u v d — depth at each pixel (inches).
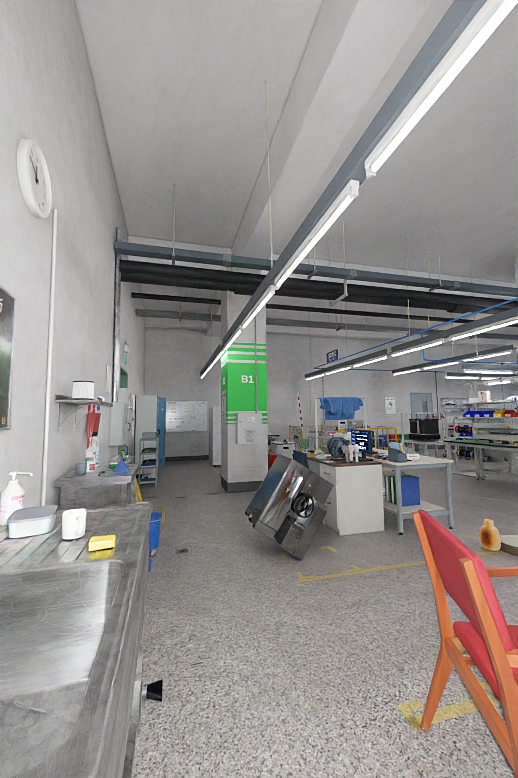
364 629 79.01
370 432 149.48
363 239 236.31
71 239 97.80
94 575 35.15
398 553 121.71
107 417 157.82
